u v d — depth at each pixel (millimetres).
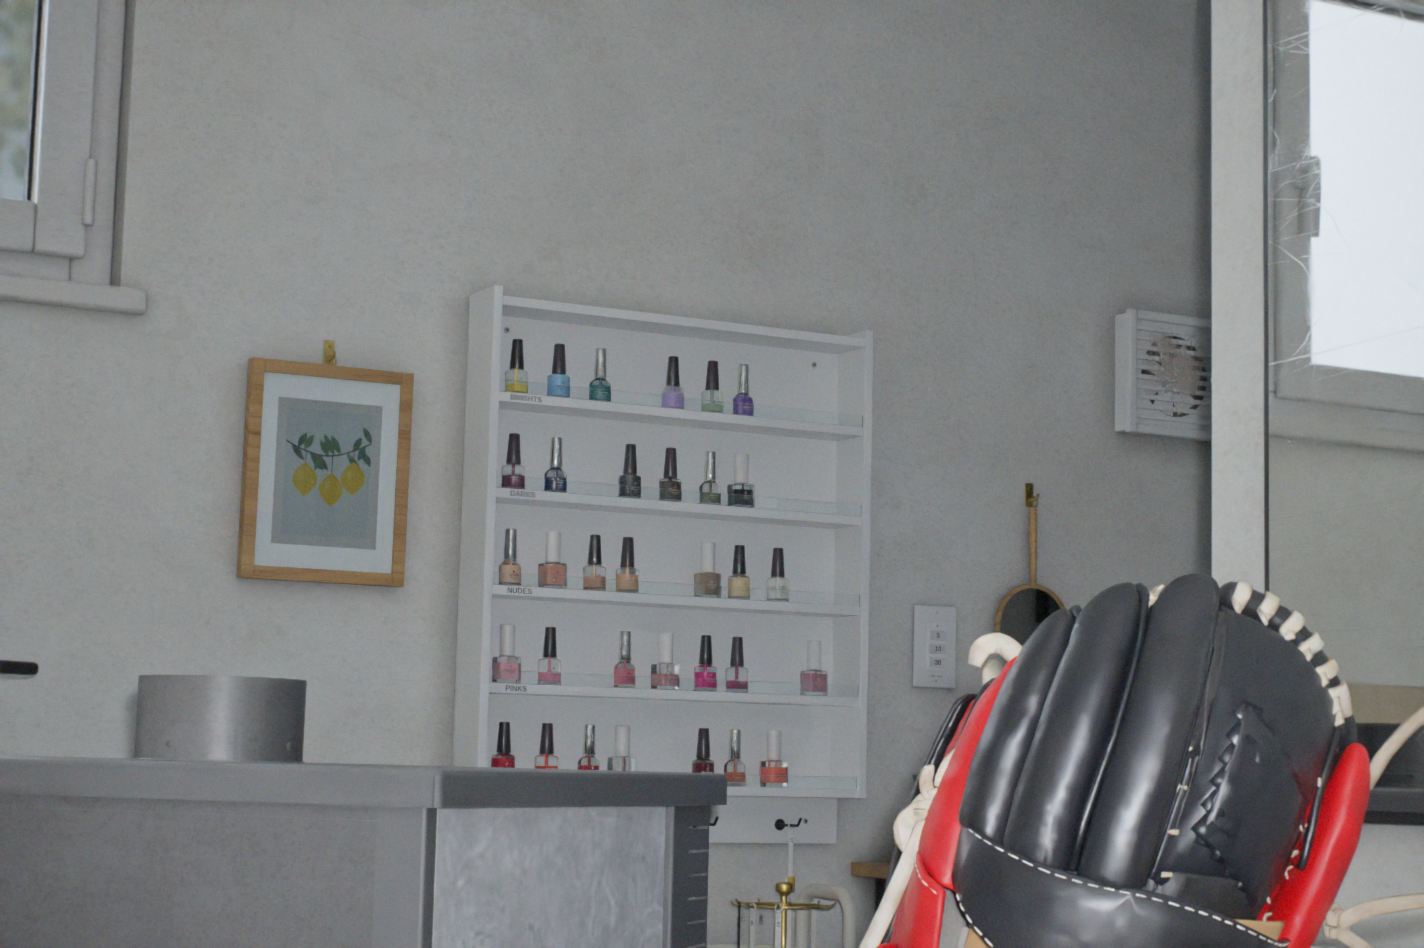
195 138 3003
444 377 3126
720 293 3327
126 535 2916
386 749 3042
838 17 3459
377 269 3098
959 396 3493
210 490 2970
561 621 3157
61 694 2863
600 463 3204
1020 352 3550
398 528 3055
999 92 3577
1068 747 941
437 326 3129
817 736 3317
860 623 3281
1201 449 3688
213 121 3016
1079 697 946
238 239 3017
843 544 3337
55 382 2895
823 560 3348
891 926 1035
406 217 3123
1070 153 3627
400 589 3071
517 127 3209
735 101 3367
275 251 3037
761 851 3274
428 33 3162
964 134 3541
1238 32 1731
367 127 3110
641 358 3247
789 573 3321
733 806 3247
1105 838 926
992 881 946
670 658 3176
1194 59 3755
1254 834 957
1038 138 3602
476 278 3160
